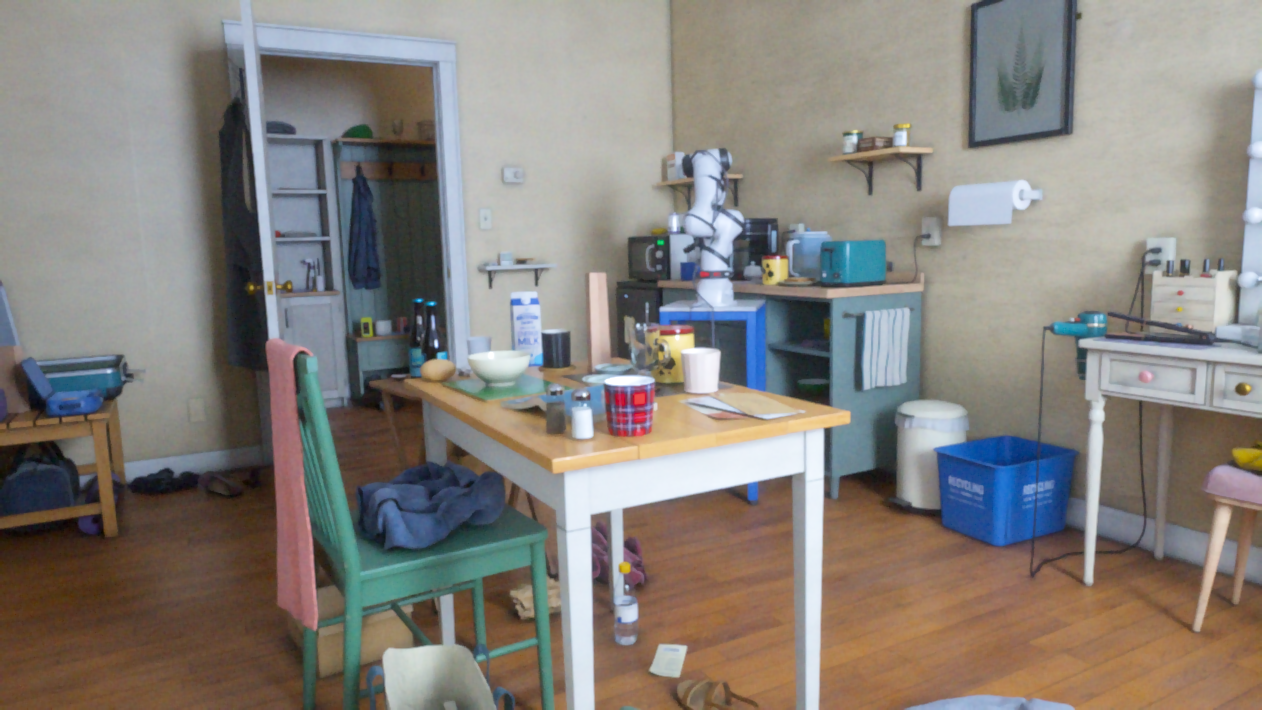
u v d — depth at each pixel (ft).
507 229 15.386
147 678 6.960
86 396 10.731
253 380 13.570
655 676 6.763
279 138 17.675
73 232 12.188
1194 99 8.338
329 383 18.443
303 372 5.070
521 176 15.306
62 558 9.790
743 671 6.802
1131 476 9.240
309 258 18.981
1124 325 9.159
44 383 10.321
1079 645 7.072
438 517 5.691
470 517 5.945
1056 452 9.889
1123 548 9.182
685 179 15.466
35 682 6.946
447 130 14.598
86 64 12.050
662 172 16.837
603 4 15.836
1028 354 10.228
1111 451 9.415
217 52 12.830
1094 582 8.322
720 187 11.307
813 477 5.261
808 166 13.410
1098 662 6.786
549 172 15.666
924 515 10.438
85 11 11.978
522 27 15.120
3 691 6.816
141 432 12.878
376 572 5.302
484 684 4.840
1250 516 7.476
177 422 13.102
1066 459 9.557
